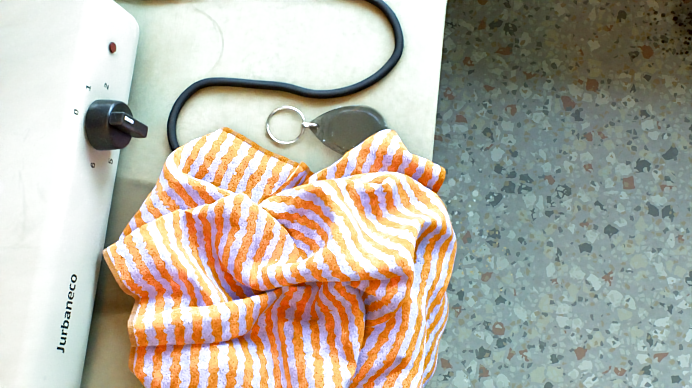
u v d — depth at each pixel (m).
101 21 0.644
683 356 1.489
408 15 0.711
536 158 1.567
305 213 0.653
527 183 1.558
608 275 1.520
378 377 0.648
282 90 0.697
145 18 0.717
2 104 0.623
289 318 0.647
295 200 0.650
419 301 0.656
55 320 0.606
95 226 0.644
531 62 1.605
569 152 1.568
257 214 0.643
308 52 0.707
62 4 0.638
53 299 0.603
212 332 0.620
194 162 0.679
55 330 0.606
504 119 1.584
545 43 1.612
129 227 0.663
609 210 1.544
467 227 1.545
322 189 0.642
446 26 1.624
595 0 1.627
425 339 0.662
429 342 0.683
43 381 0.596
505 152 1.571
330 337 0.639
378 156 0.667
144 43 0.712
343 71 0.703
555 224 1.542
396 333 0.646
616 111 1.582
